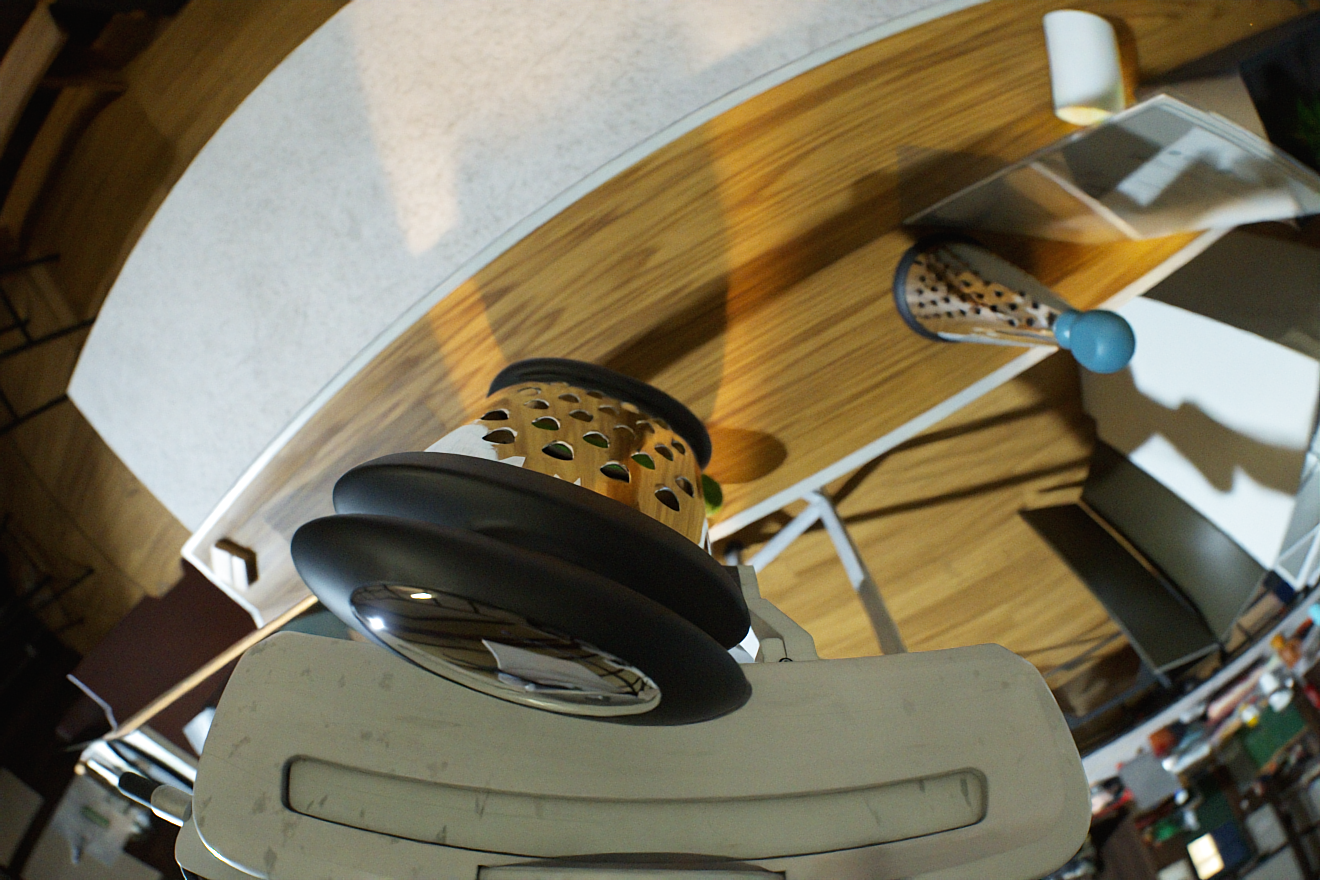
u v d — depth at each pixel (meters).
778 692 0.110
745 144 0.371
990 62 0.305
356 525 0.084
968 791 0.083
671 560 0.115
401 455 0.119
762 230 0.407
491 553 0.086
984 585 1.775
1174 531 1.007
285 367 0.486
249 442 0.532
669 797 0.087
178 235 0.409
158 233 0.406
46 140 0.927
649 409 0.278
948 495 1.580
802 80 0.338
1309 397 0.465
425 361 0.473
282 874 0.061
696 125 0.366
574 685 0.081
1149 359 0.970
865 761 0.092
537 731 0.100
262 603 0.658
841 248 0.411
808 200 0.392
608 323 0.453
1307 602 0.946
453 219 0.416
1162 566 1.047
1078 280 0.401
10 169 0.907
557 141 0.381
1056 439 1.464
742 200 0.396
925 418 0.485
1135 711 2.446
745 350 0.460
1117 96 0.249
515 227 0.415
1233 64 0.142
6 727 1.639
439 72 0.346
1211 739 1.439
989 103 0.327
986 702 0.101
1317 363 0.422
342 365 0.485
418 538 0.084
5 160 0.840
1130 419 1.150
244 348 0.476
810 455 0.508
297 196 0.399
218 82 0.962
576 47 0.337
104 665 0.814
